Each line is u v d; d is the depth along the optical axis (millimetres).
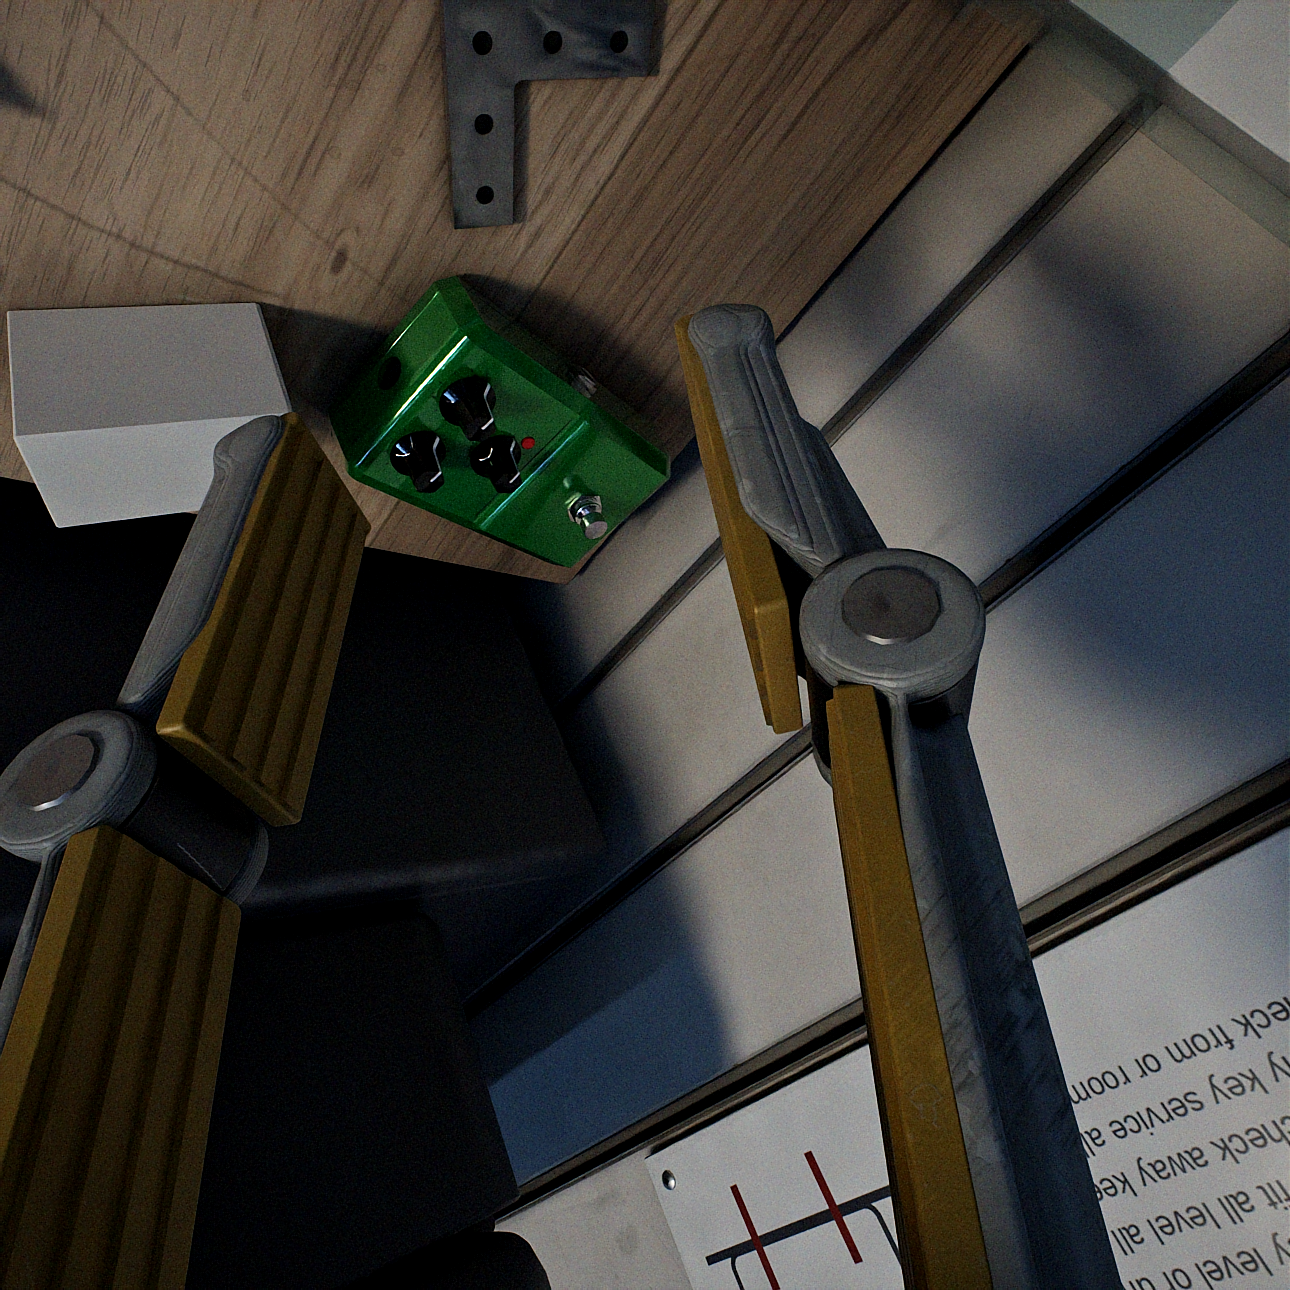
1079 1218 52
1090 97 290
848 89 279
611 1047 403
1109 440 275
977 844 68
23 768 87
